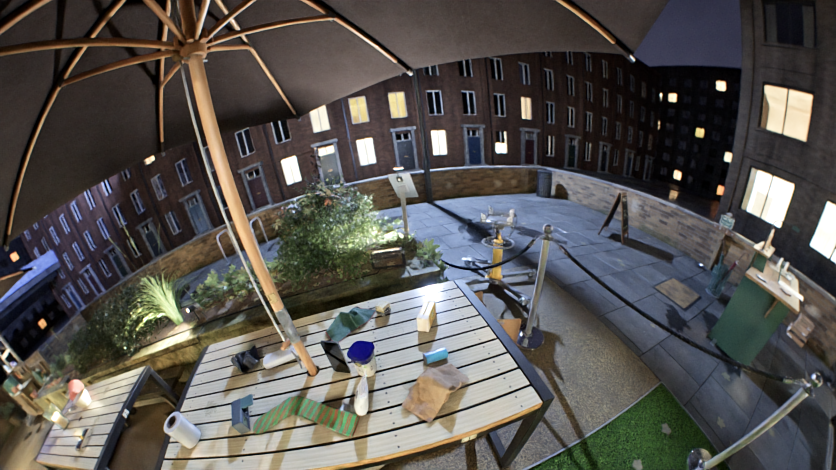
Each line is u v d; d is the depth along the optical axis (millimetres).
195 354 1589
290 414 786
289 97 991
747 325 901
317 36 513
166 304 1521
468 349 934
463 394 781
